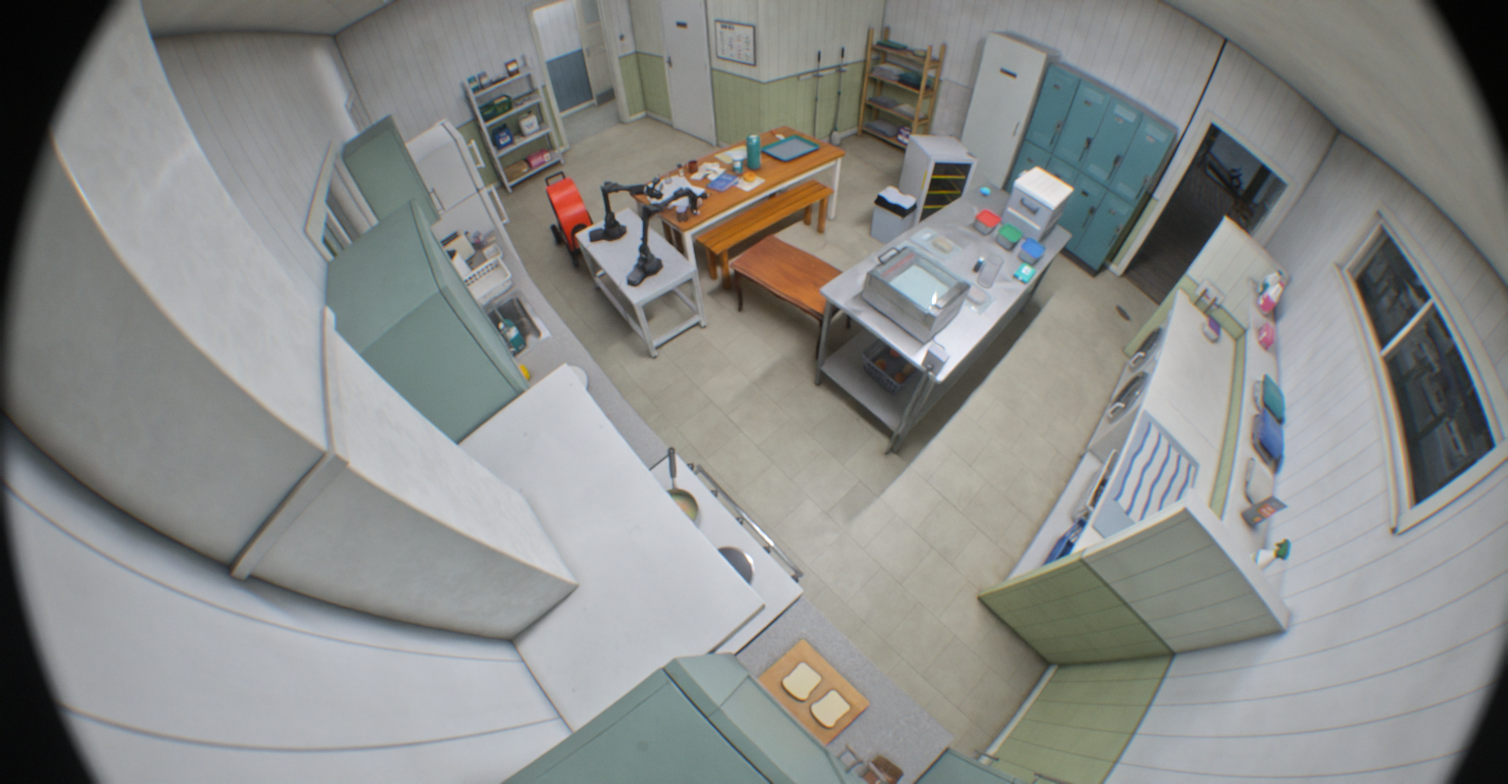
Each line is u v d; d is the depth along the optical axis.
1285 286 1.649
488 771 0.364
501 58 3.490
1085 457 2.620
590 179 4.561
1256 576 0.752
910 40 3.833
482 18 2.951
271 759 0.109
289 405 0.218
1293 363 1.315
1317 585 0.597
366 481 0.301
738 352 3.201
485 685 0.522
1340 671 0.324
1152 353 2.526
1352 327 0.817
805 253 3.056
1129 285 3.759
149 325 0.075
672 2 3.527
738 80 3.850
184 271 0.106
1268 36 0.576
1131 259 3.633
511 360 1.330
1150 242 4.270
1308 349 1.193
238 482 0.179
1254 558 0.878
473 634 0.600
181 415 0.117
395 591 0.401
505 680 0.587
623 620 0.755
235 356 0.160
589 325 3.355
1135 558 1.163
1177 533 0.964
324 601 0.310
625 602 0.773
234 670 0.129
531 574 0.627
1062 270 3.791
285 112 0.651
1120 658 1.473
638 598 0.779
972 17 3.127
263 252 0.233
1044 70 2.780
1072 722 1.428
